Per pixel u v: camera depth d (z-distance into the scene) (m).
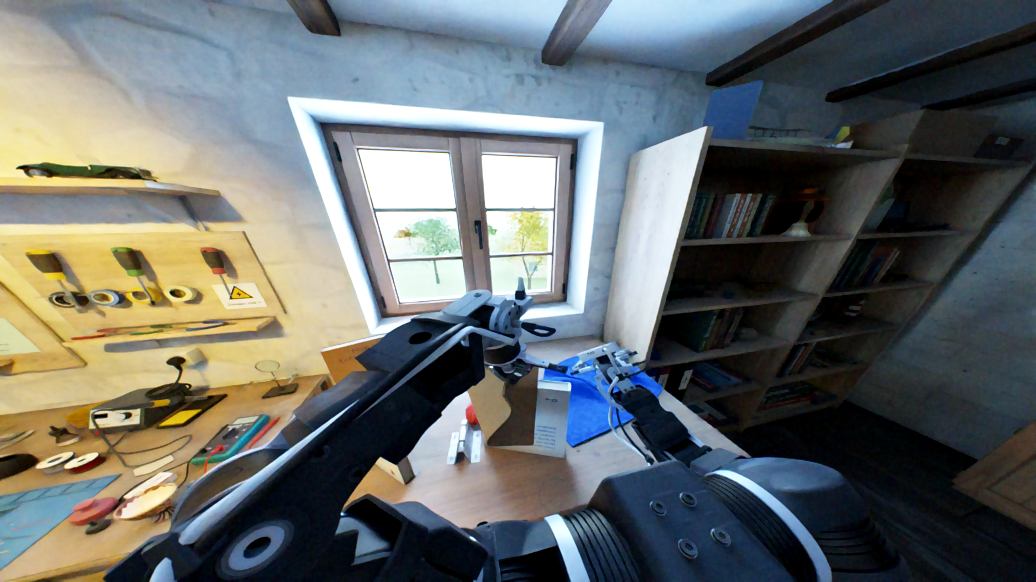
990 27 0.676
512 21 0.635
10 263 0.669
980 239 1.233
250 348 0.928
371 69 0.678
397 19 0.624
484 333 0.217
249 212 0.749
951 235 1.206
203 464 0.648
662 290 0.864
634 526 0.208
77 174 0.547
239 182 0.717
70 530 0.511
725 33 0.685
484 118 0.826
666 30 0.672
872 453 1.360
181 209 0.692
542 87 0.779
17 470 0.628
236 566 0.103
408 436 0.163
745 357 1.408
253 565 0.106
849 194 0.963
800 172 1.085
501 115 0.804
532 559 0.206
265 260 0.812
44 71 0.558
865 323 1.414
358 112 0.769
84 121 0.604
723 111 0.716
